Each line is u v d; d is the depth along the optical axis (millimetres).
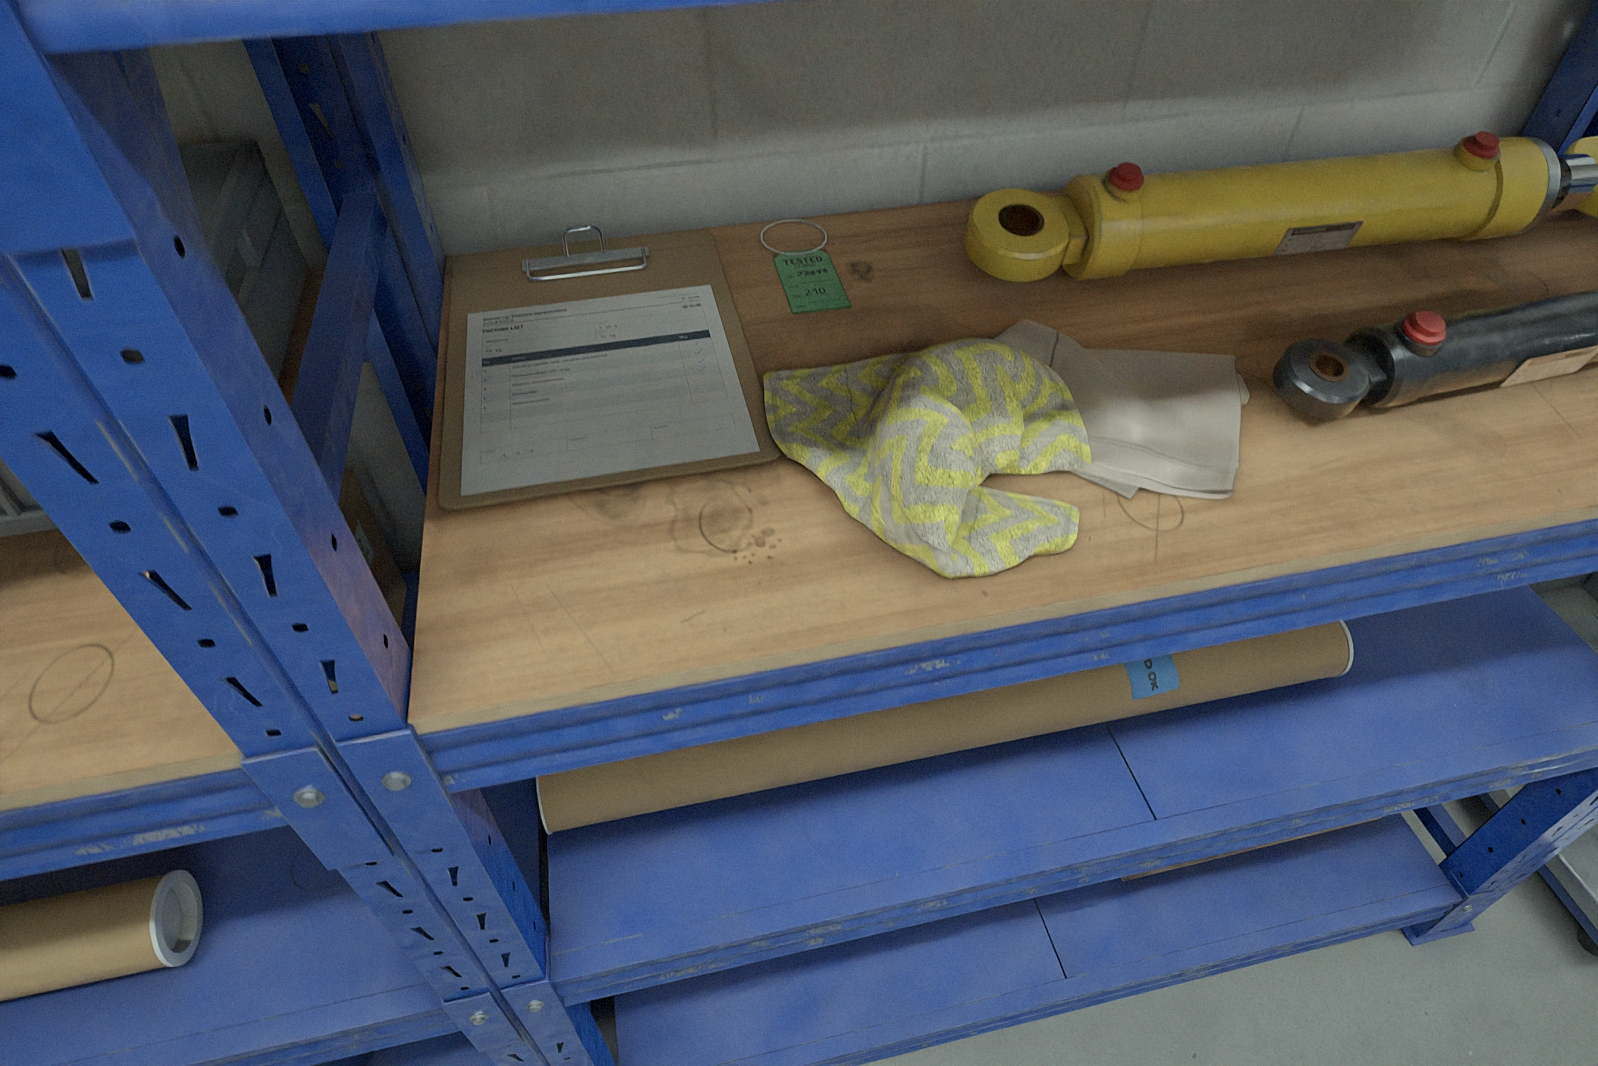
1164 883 1262
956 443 546
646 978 821
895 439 573
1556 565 659
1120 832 868
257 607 415
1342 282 805
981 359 622
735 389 693
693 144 837
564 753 553
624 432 658
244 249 679
